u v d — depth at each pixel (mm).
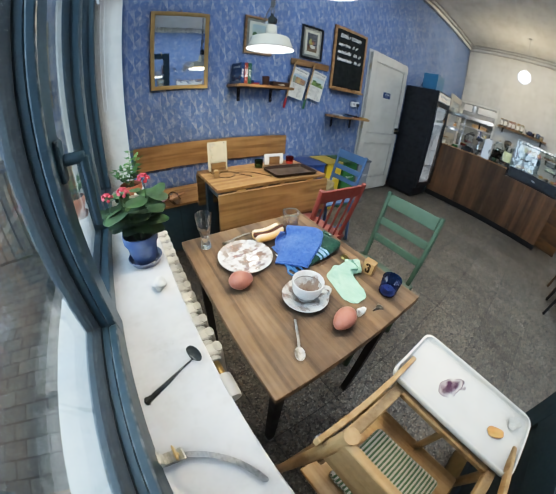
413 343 1421
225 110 2074
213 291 726
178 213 1928
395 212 3191
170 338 536
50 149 242
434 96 2898
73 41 449
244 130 2289
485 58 3569
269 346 581
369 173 3717
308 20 1936
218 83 1897
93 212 341
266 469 318
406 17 2475
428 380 513
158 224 726
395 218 3025
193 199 1961
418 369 543
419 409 458
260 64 1991
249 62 1927
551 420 347
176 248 2078
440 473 405
